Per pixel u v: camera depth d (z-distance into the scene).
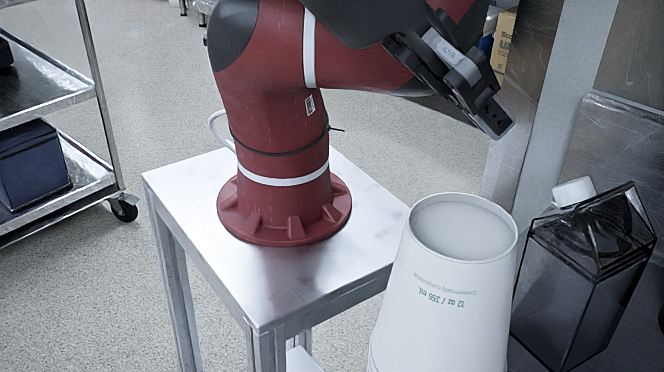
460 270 0.309
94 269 1.917
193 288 1.860
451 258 0.307
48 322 1.735
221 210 0.902
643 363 0.551
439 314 0.325
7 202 1.827
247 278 0.801
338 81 0.659
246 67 0.674
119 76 3.055
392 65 0.633
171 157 2.457
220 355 1.655
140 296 1.827
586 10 0.648
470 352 0.336
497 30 2.473
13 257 1.953
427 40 0.352
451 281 0.313
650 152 0.639
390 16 0.340
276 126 0.777
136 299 1.816
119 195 2.053
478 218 0.344
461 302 0.318
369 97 2.934
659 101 0.634
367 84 0.660
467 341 0.332
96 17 3.719
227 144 0.979
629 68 0.641
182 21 3.700
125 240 2.034
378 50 0.624
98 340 1.687
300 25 0.619
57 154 1.879
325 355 1.664
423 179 2.373
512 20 2.408
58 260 1.946
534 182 0.786
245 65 0.671
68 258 1.955
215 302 1.814
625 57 0.639
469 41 0.633
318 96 0.807
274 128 0.778
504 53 2.495
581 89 0.689
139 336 1.702
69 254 1.971
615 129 0.655
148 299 1.818
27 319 1.742
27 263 1.931
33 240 2.022
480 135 2.663
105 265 1.933
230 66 0.689
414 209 0.345
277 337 0.765
